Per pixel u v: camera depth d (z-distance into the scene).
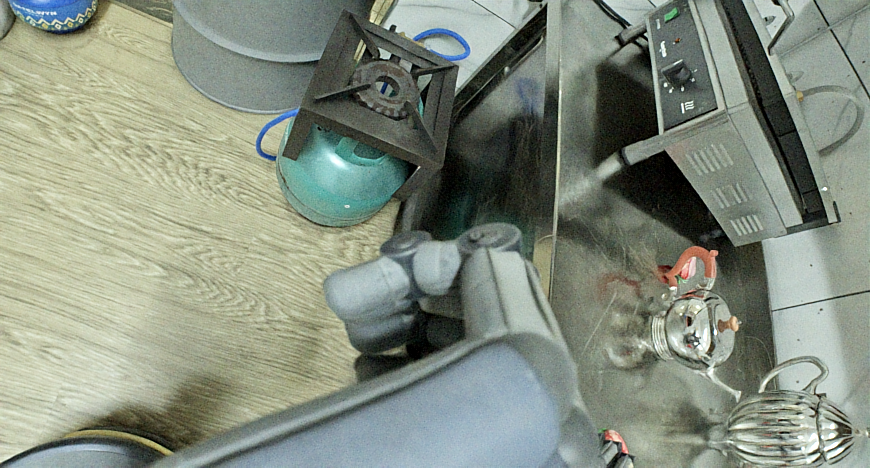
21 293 0.761
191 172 1.075
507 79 0.975
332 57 0.808
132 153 0.994
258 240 1.129
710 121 0.512
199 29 0.905
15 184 0.807
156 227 0.985
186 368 0.930
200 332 0.975
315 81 0.770
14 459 0.522
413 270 0.091
